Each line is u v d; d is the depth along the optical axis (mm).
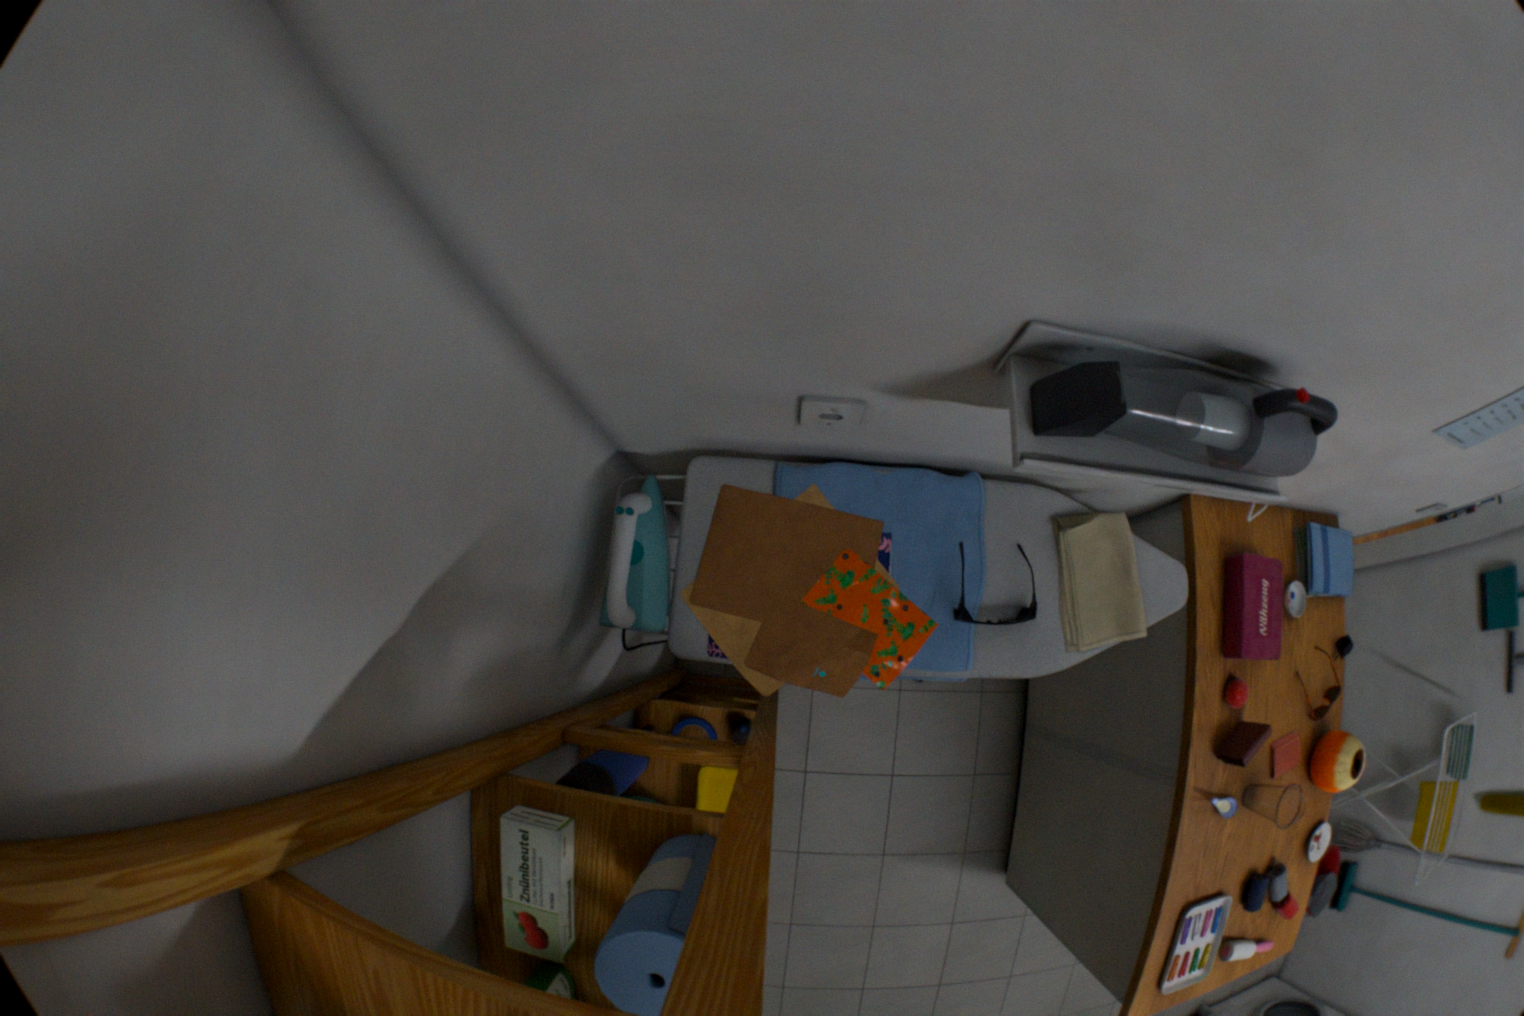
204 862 124
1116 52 183
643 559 819
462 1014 158
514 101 255
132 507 135
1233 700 772
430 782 367
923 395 663
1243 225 268
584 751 839
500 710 583
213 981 102
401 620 399
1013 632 844
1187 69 173
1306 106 148
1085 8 163
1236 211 259
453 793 401
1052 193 306
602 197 356
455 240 394
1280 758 744
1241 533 877
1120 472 475
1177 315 401
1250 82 158
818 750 1635
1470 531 839
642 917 311
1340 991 753
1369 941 770
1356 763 648
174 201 121
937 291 447
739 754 678
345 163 248
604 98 262
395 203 317
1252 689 801
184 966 85
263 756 222
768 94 262
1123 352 473
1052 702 1434
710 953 209
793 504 887
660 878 378
